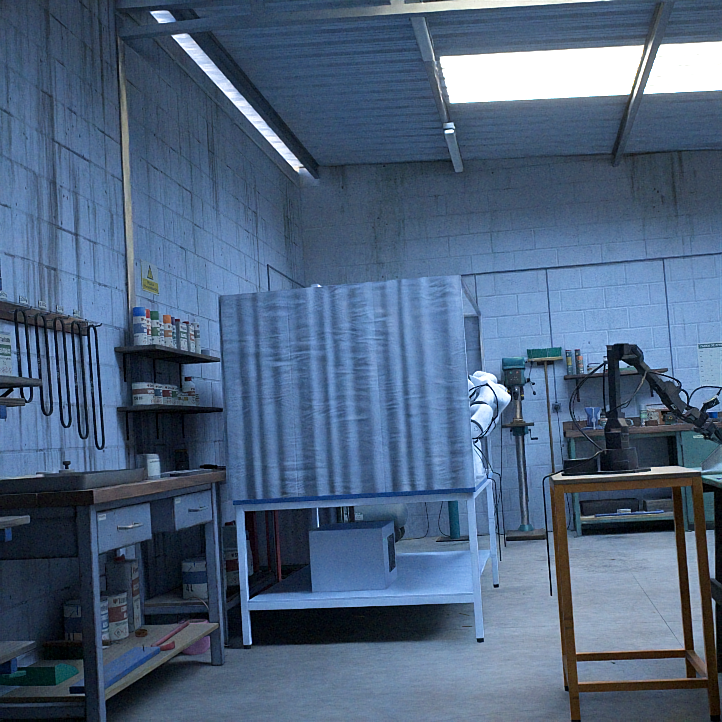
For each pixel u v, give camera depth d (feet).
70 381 15.243
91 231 16.406
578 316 31.147
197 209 22.023
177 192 20.787
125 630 14.204
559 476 11.682
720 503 11.981
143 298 18.498
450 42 22.234
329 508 23.109
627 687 10.823
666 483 10.899
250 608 16.094
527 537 28.759
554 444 31.023
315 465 15.937
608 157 31.309
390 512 30.330
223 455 22.571
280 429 16.085
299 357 16.137
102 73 17.325
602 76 24.439
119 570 14.709
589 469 11.639
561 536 11.014
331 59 23.232
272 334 16.215
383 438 15.837
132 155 18.439
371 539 16.466
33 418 14.007
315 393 16.035
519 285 31.485
